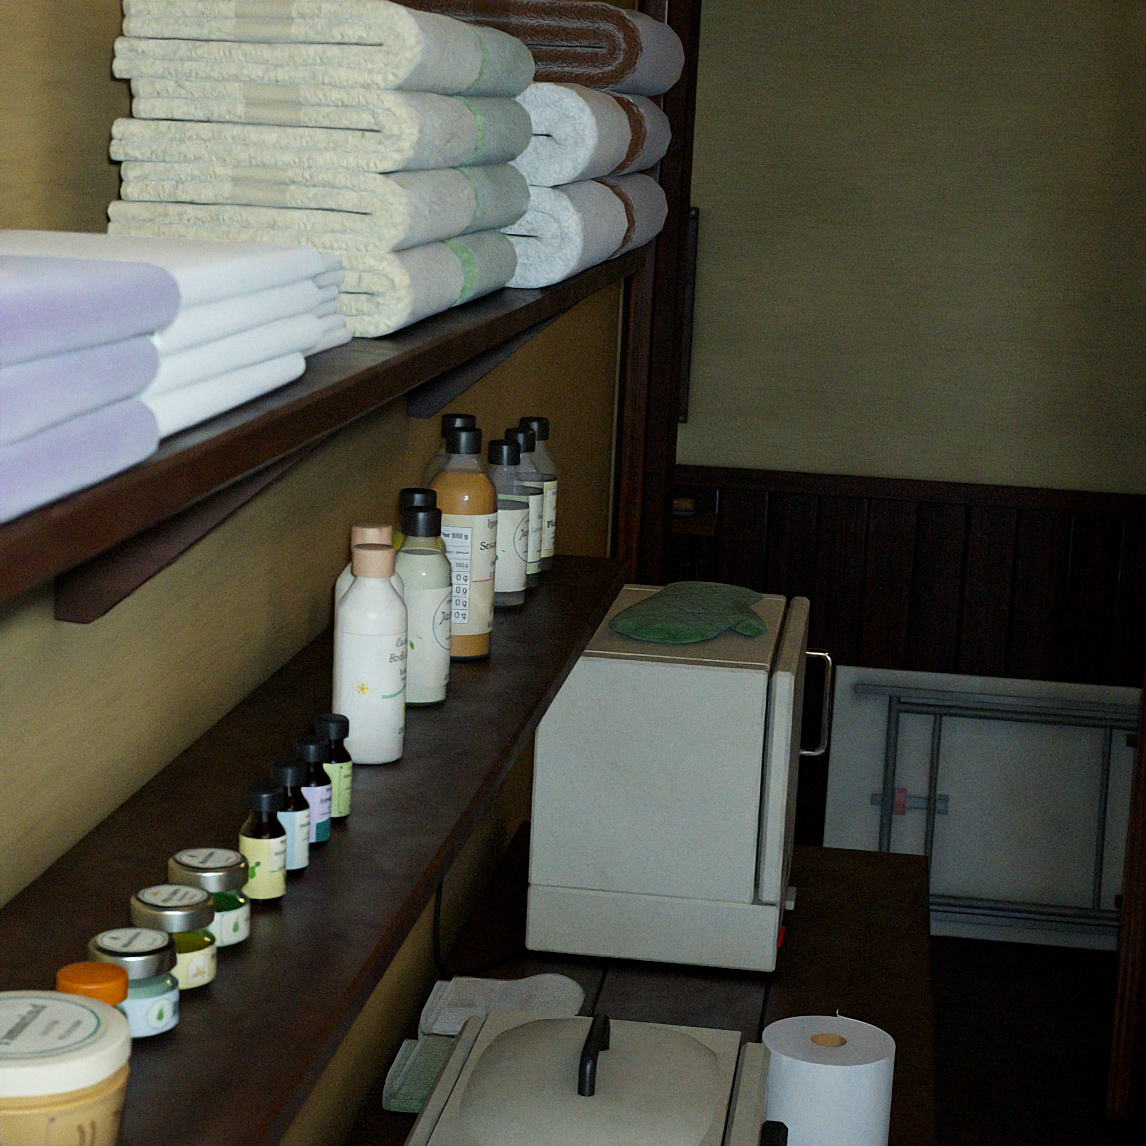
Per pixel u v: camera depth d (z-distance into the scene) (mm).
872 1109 2246
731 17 5351
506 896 2965
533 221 1738
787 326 5457
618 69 2049
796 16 5331
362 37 1294
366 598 1643
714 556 5569
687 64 4096
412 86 1333
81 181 1398
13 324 677
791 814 2942
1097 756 5486
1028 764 5504
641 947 2733
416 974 2681
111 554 1391
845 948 2837
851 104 5350
